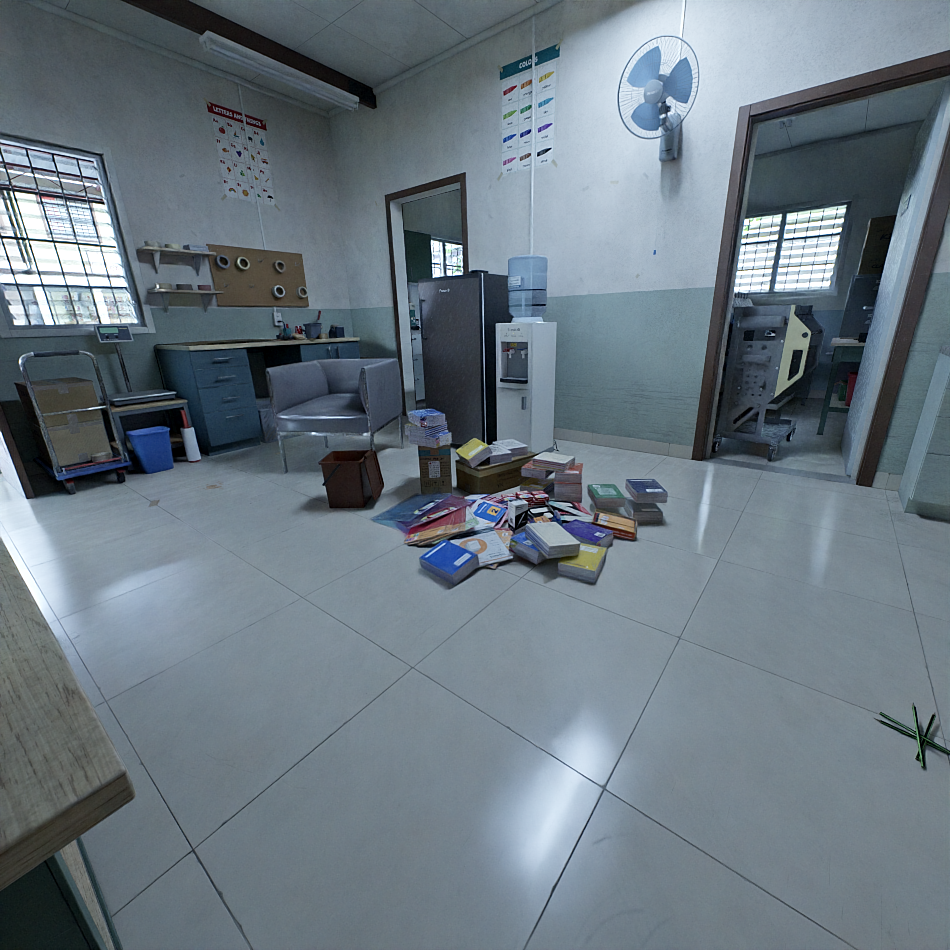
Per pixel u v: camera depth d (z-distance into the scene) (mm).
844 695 1181
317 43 3320
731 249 2683
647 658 1327
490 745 1068
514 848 858
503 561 1851
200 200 3698
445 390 3470
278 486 2837
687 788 959
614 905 771
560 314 3471
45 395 2731
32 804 234
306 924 757
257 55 3174
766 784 963
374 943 732
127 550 2062
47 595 1725
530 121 3217
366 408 2857
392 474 3006
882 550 1890
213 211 3786
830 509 2296
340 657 1363
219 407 3469
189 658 1376
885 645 1353
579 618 1512
